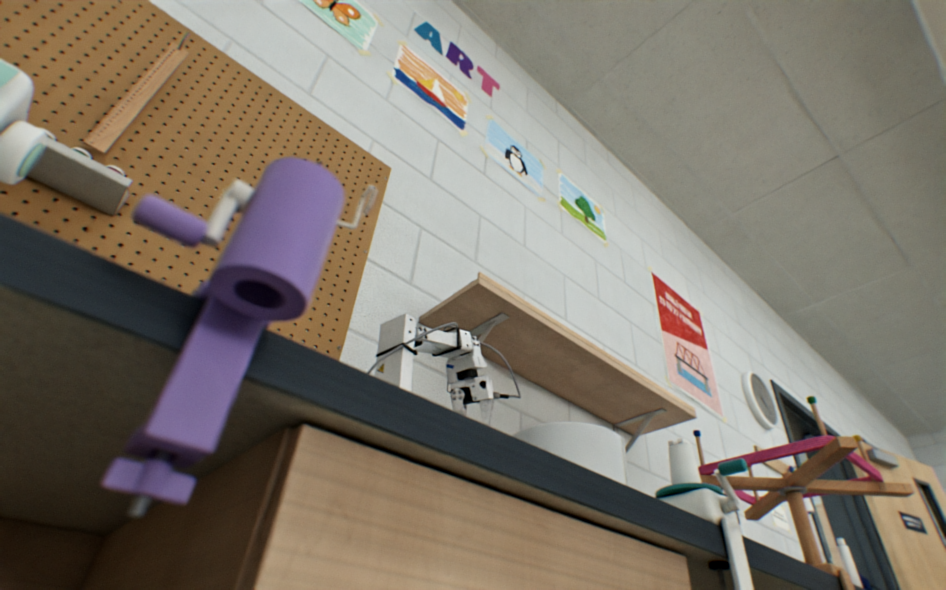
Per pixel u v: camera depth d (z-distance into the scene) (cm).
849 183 283.6
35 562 58.8
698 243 316.3
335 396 31.9
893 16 215.7
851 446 71.6
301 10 146.5
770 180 284.9
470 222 159.0
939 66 226.8
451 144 170.6
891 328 385.6
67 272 24.8
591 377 141.9
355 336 111.3
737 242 323.8
